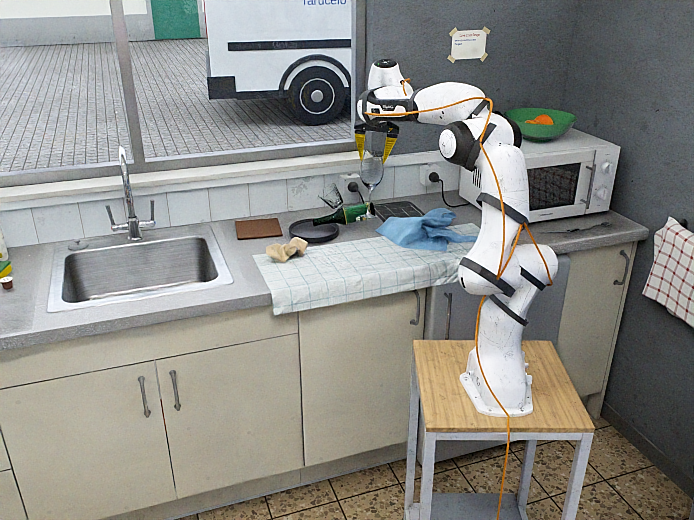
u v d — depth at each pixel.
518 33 2.536
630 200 2.457
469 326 2.250
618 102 2.440
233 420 2.125
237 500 2.362
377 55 2.380
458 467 2.525
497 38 2.515
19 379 1.813
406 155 2.588
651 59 2.260
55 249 2.194
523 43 2.562
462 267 1.539
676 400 2.389
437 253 2.164
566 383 1.710
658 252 2.259
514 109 2.522
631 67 2.353
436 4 2.375
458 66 2.509
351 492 2.410
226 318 1.956
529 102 2.686
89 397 1.911
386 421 2.362
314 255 2.152
